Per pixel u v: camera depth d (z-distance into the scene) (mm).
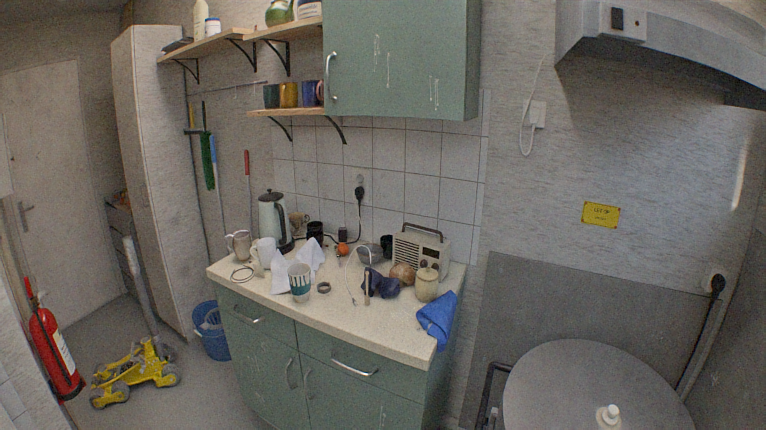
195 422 1508
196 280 2091
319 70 1306
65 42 1654
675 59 611
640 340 935
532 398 712
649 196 834
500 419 700
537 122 948
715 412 624
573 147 931
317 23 1018
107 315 2253
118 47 1461
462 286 1235
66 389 906
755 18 410
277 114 1209
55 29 1529
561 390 718
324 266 1246
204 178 1948
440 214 1240
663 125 748
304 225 1607
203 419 1535
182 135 1828
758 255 545
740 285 637
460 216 1202
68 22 1623
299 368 1121
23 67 1345
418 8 770
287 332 1084
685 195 759
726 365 635
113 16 2006
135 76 1443
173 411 1545
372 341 867
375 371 910
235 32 1185
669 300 843
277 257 1221
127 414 1447
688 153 720
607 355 800
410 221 1313
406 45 819
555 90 907
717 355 708
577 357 815
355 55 899
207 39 1258
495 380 1306
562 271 1037
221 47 1460
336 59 931
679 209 782
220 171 1838
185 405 1600
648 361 932
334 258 1305
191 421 1509
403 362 836
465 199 1172
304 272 1053
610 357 790
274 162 1582
